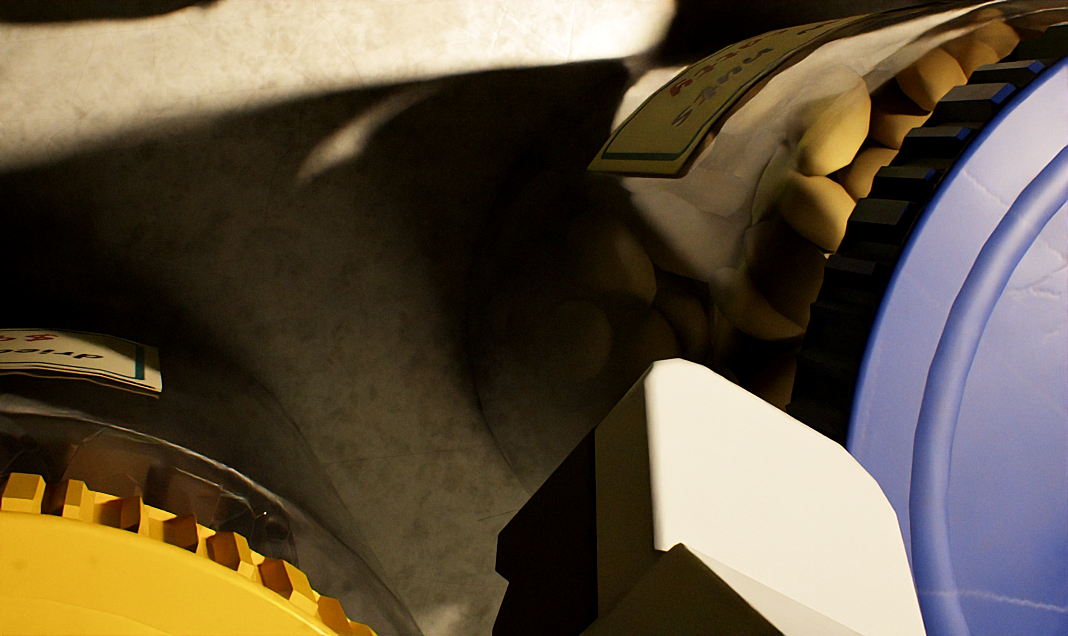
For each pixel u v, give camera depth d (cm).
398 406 32.1
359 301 31.7
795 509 8.1
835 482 8.6
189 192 30.7
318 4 30.9
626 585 7.2
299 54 30.9
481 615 33.0
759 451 8.3
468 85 31.8
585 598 7.5
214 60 30.5
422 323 32.1
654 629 6.7
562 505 8.3
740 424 8.4
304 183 31.2
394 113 31.5
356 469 32.1
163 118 30.4
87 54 29.9
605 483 8.0
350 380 31.8
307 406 31.7
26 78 29.6
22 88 29.6
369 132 31.4
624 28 32.5
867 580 8.0
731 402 8.5
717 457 8.0
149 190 30.5
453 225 32.0
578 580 7.7
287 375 31.5
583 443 8.5
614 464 8.0
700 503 7.6
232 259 31.0
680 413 8.1
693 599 6.5
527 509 8.7
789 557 7.7
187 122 30.5
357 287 31.7
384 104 31.4
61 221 30.1
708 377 8.6
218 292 31.0
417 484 32.4
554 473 8.7
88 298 30.4
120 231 30.4
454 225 32.0
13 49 29.5
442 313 32.2
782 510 8.0
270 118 30.9
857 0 33.7
